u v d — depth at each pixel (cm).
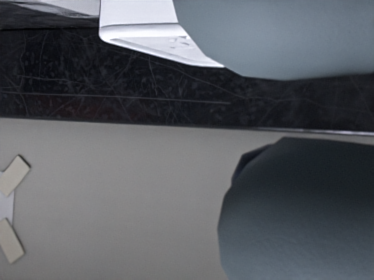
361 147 8.0
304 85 45.9
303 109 45.7
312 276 7.4
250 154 9.4
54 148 56.1
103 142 54.2
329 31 7.6
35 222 55.9
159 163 51.8
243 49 8.0
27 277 55.5
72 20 51.6
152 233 51.2
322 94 45.3
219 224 8.5
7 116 56.4
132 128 53.2
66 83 54.3
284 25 7.6
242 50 8.0
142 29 18.9
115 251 52.4
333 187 7.6
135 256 51.6
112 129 54.0
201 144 50.5
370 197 7.4
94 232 53.4
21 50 56.7
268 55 7.9
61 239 54.6
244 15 7.7
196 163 50.5
